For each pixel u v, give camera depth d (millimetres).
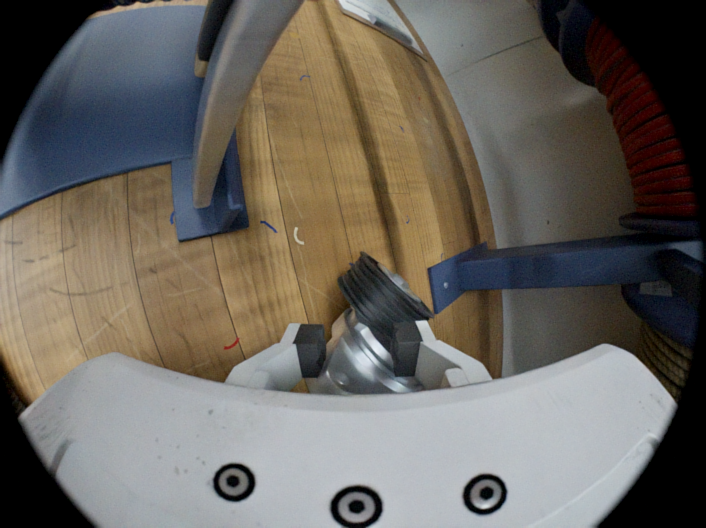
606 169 178
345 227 163
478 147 362
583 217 238
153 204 88
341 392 70
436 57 342
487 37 236
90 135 54
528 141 281
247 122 120
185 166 94
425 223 227
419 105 256
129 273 80
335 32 173
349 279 126
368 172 181
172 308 93
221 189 81
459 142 326
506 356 406
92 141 56
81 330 59
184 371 93
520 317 373
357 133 177
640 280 84
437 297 223
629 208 158
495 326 366
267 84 127
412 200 216
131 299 80
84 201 61
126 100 65
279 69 133
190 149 95
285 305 132
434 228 237
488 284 226
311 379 111
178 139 90
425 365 76
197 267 103
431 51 342
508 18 176
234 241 116
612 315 209
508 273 205
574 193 242
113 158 67
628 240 103
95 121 54
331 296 152
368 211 178
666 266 51
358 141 177
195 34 82
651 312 68
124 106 65
